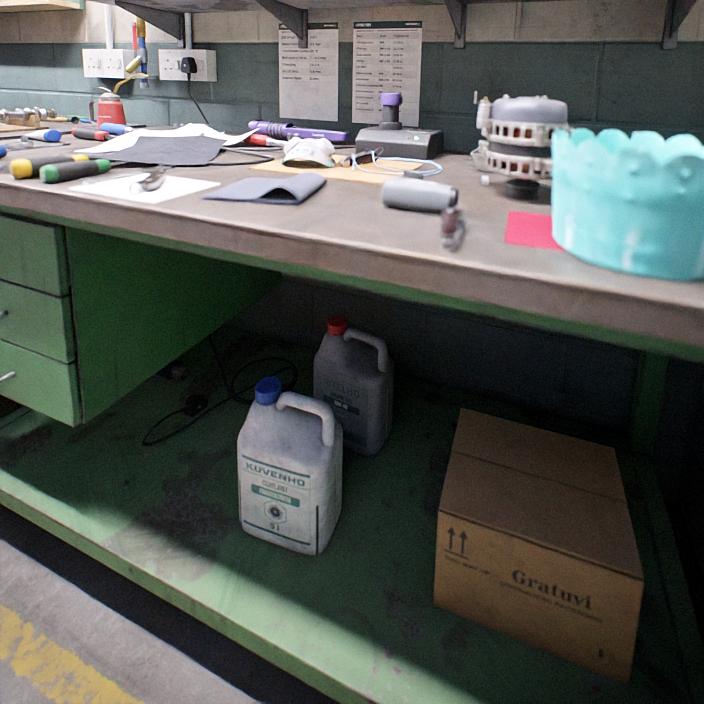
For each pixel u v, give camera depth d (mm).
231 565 748
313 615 682
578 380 1105
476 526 655
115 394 809
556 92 1028
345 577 736
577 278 382
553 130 606
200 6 1229
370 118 1206
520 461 759
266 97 1321
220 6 1218
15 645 761
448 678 615
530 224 530
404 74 1153
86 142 1056
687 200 363
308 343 1396
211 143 1002
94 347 762
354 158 823
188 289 960
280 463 750
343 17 1194
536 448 788
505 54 1057
